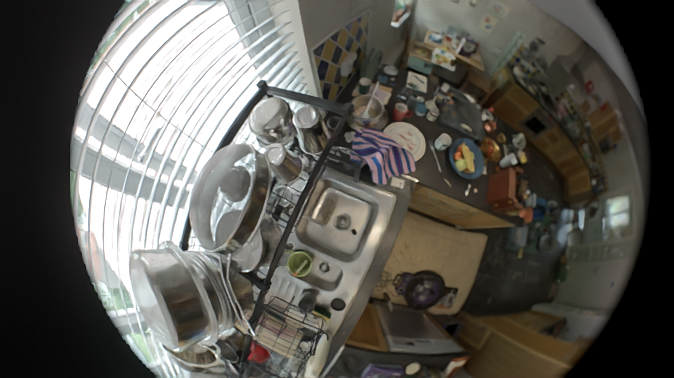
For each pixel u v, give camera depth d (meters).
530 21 0.681
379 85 1.004
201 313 0.091
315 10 0.377
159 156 0.255
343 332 0.550
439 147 0.853
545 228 1.546
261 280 0.213
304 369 0.422
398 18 1.253
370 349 0.533
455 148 0.859
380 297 1.355
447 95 1.027
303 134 0.274
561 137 1.335
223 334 0.149
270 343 0.343
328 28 0.509
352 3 0.508
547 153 1.811
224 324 0.132
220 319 0.129
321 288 0.635
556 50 0.683
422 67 1.606
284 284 0.623
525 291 1.251
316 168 0.277
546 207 1.452
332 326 0.558
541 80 1.278
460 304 1.295
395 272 1.448
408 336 0.733
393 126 0.887
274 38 0.426
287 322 0.496
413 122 0.924
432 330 0.840
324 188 0.914
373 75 0.962
